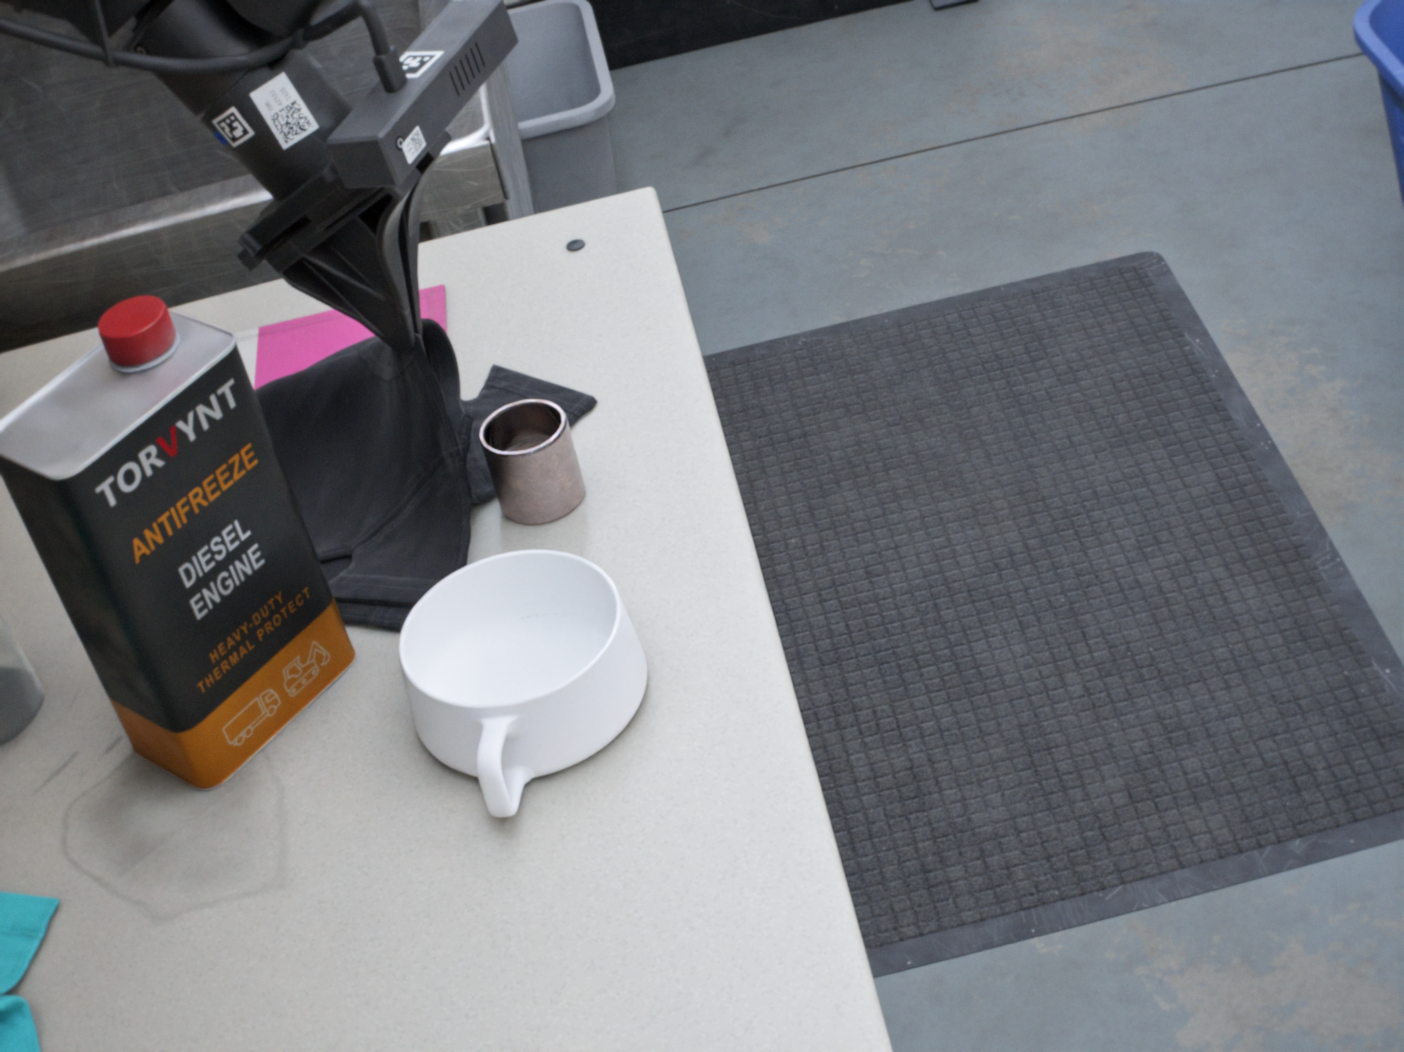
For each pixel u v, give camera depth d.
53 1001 0.932
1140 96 3.013
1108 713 2.144
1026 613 2.272
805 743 0.971
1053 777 2.095
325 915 0.944
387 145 0.930
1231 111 2.944
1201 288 2.650
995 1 3.296
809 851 0.922
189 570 0.960
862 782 2.137
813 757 2.176
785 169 3.030
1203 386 2.498
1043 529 2.364
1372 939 1.885
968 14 3.279
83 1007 0.927
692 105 3.214
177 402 0.926
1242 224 2.737
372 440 1.135
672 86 3.270
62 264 1.399
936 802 2.099
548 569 1.035
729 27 3.325
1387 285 2.589
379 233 1.018
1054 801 2.072
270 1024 0.902
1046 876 2.005
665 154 3.120
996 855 2.036
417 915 0.934
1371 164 2.789
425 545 1.103
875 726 2.191
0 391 1.316
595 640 1.038
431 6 1.561
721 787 0.959
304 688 1.042
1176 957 1.914
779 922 0.896
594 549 1.097
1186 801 2.040
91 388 0.941
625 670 0.985
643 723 0.998
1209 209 2.775
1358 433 2.396
